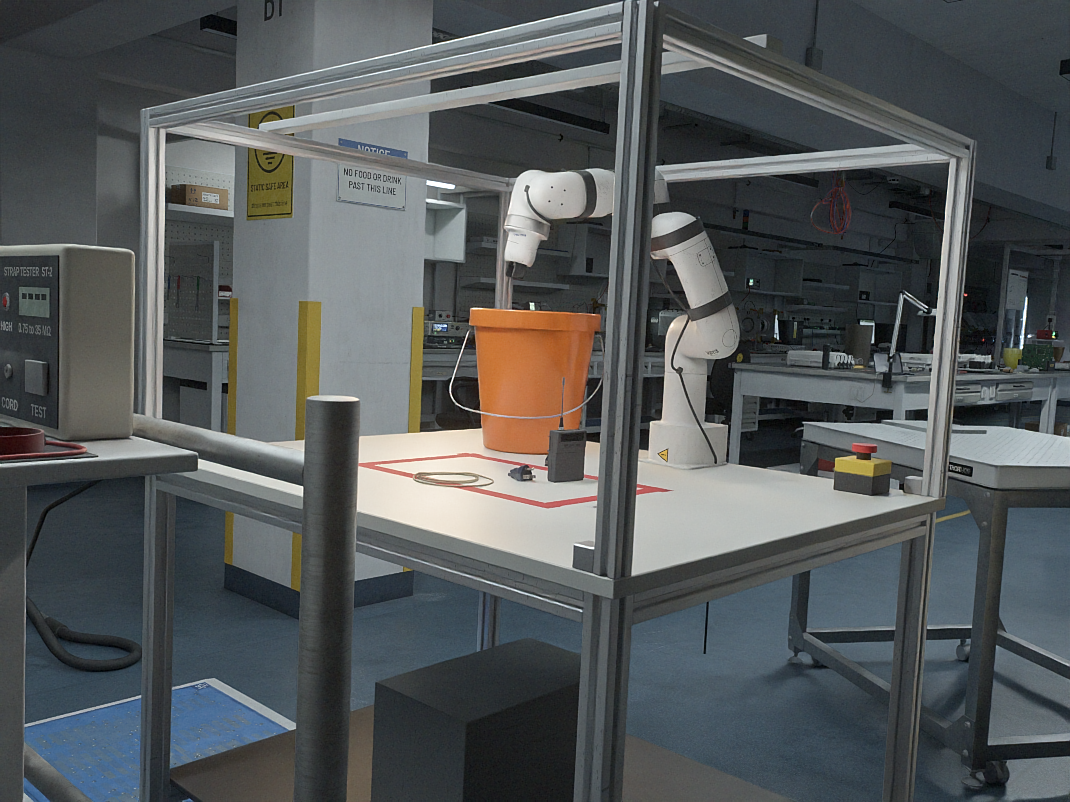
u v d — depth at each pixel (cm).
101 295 103.1
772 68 115.9
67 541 443.0
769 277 1127.8
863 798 234.7
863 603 403.5
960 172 161.0
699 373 186.6
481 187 223.6
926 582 166.7
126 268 104.7
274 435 354.2
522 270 172.2
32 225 542.9
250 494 149.1
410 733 161.7
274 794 175.0
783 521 138.0
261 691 281.3
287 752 191.5
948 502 662.0
